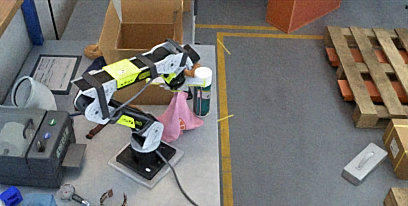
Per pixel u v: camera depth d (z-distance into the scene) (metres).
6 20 0.910
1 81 1.586
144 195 1.304
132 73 1.096
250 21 3.590
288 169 2.426
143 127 1.244
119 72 1.093
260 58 3.205
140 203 1.282
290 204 2.251
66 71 1.726
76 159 1.327
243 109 2.782
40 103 1.469
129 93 1.561
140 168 1.341
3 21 0.898
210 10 3.698
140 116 1.187
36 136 1.266
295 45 3.351
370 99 2.705
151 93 1.564
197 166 1.395
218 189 1.331
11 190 1.239
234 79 3.008
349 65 2.964
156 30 1.752
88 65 1.768
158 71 1.164
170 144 1.462
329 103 2.858
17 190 1.240
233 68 3.102
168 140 1.459
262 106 2.811
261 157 2.484
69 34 2.019
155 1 1.683
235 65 3.129
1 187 1.305
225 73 3.055
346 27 3.577
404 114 2.613
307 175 2.399
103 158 1.405
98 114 1.086
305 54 3.266
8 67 1.642
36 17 1.784
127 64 1.124
